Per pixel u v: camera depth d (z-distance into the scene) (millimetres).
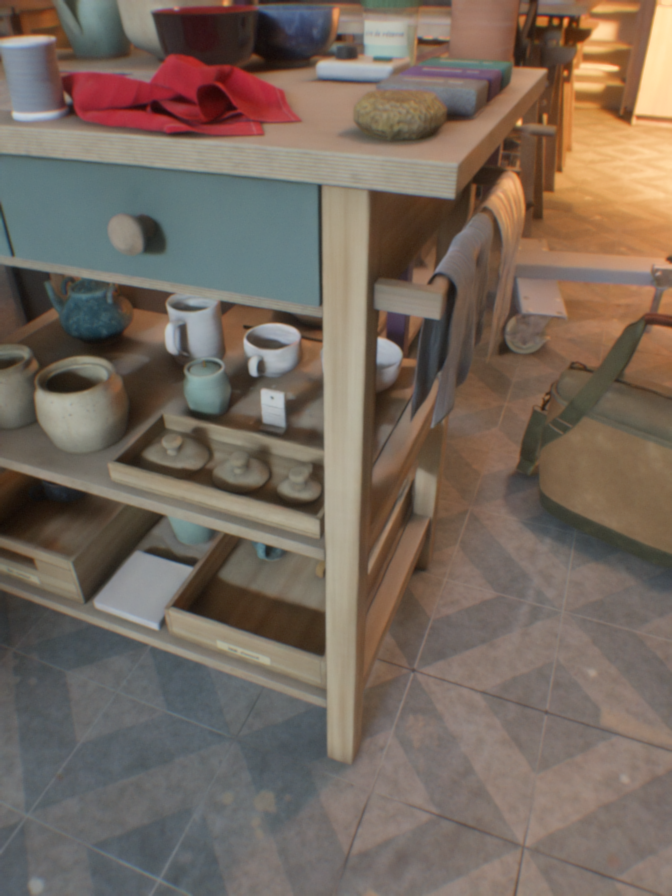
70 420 866
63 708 1077
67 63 914
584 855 894
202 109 548
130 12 834
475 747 1023
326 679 935
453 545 1371
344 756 993
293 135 530
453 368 675
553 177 3302
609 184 3455
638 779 977
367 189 496
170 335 1026
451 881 871
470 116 577
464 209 912
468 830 924
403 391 1033
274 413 939
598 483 1306
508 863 888
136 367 1096
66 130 561
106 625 1050
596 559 1336
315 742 1032
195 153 529
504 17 751
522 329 1949
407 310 577
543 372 1921
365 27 812
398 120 497
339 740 972
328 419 653
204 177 560
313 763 1004
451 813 943
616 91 5043
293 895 859
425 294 563
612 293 2358
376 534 853
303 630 1021
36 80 577
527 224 2664
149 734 1042
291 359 1039
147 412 990
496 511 1452
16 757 1009
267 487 843
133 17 835
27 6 3299
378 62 733
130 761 1006
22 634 1195
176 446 866
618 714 1063
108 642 1182
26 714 1068
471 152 493
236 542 1169
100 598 1061
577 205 3165
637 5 4527
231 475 844
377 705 1082
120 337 1181
